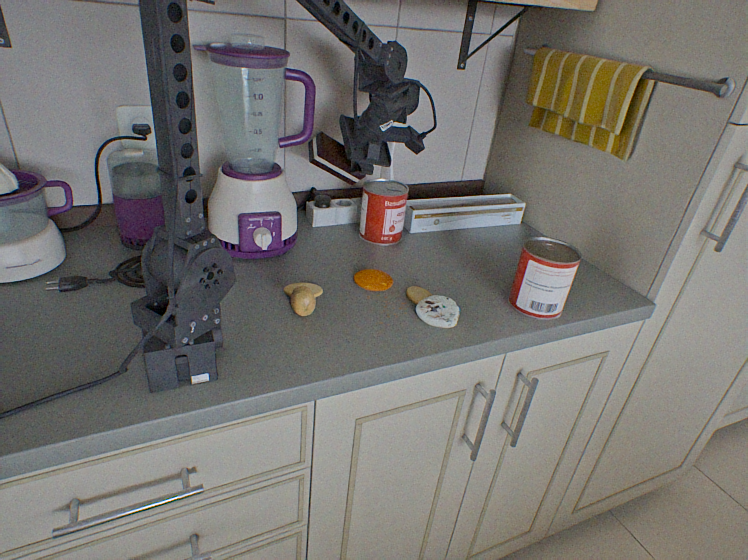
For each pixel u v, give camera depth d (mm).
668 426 1335
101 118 941
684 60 862
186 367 647
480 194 1404
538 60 1087
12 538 612
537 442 1069
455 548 1164
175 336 598
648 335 1034
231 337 751
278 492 784
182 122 556
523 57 1200
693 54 848
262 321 793
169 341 611
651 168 941
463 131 1295
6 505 585
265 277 911
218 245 615
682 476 1598
